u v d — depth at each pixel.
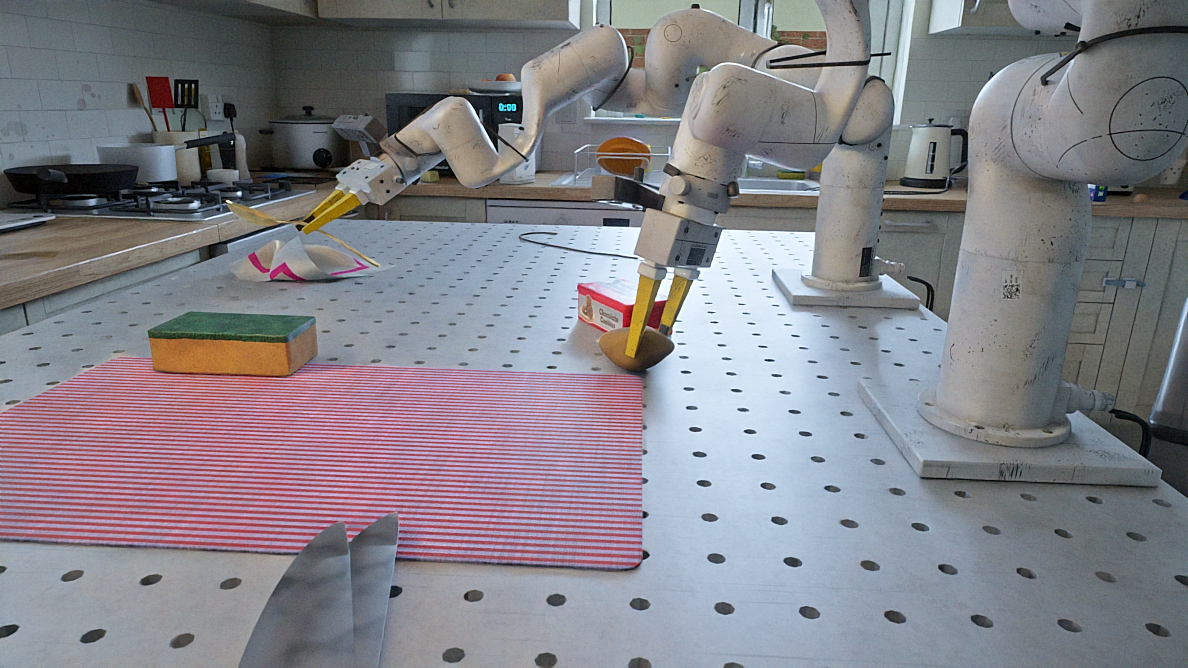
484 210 2.573
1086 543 0.524
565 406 0.734
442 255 1.436
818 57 1.039
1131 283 2.452
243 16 2.692
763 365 0.868
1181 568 0.497
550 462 0.620
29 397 0.735
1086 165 0.523
